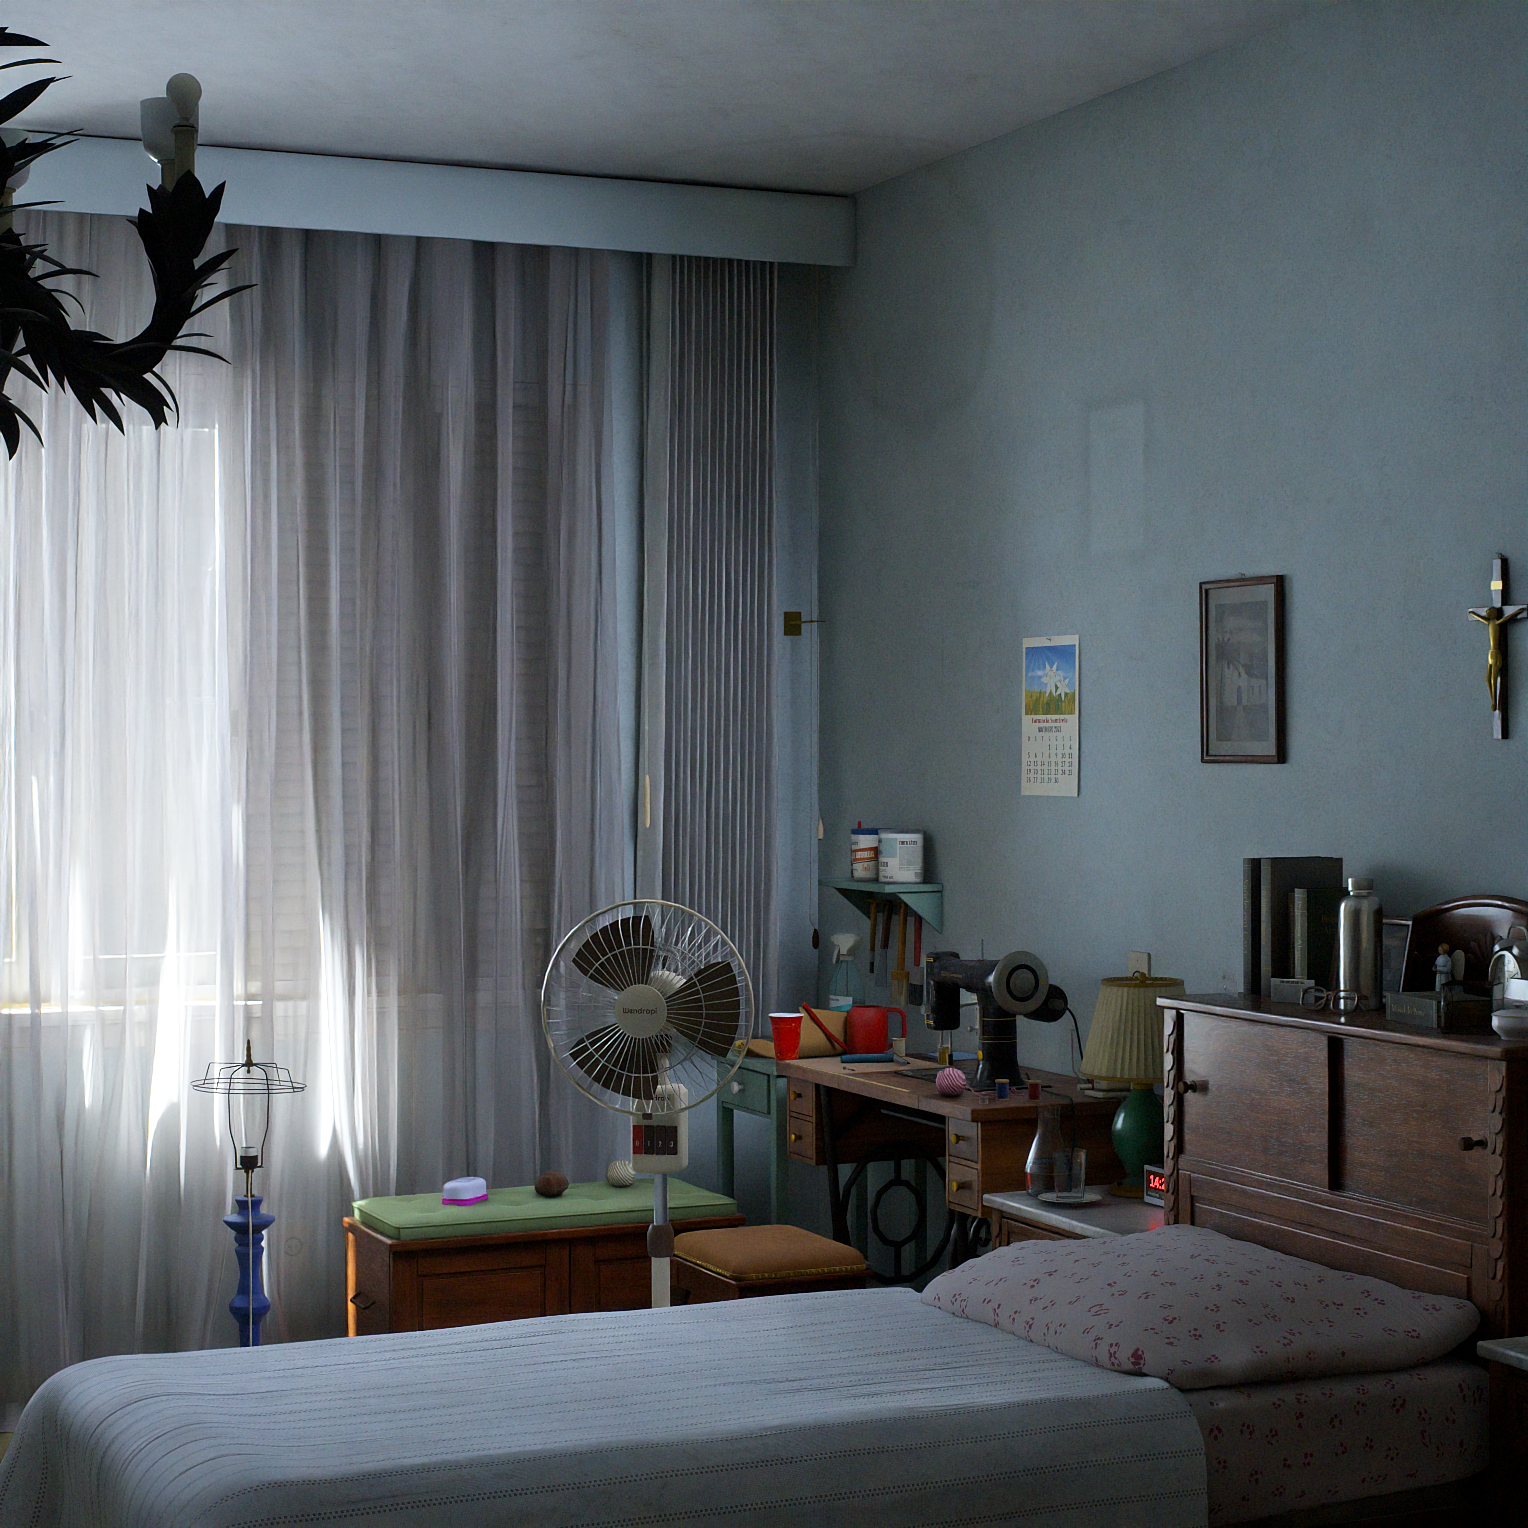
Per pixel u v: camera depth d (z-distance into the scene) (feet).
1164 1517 13.035
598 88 19.449
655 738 22.982
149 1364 13.985
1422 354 16.512
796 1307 15.379
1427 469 16.477
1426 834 16.506
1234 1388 13.619
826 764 23.770
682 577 22.979
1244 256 18.154
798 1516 12.328
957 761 21.684
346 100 19.788
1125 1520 12.957
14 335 13.167
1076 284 20.044
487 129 20.749
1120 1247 15.232
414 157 21.741
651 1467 12.194
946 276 21.798
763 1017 23.519
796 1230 19.884
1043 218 20.457
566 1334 14.753
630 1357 14.178
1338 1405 13.667
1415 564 16.583
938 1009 20.229
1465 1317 14.073
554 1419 12.903
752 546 23.269
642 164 22.038
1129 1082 18.966
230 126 20.616
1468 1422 13.912
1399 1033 14.691
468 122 20.510
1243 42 18.150
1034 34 17.994
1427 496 16.478
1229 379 18.317
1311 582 17.518
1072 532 20.115
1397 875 16.756
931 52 18.458
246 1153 20.344
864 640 23.111
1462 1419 13.905
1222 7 17.342
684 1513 12.134
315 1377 13.826
